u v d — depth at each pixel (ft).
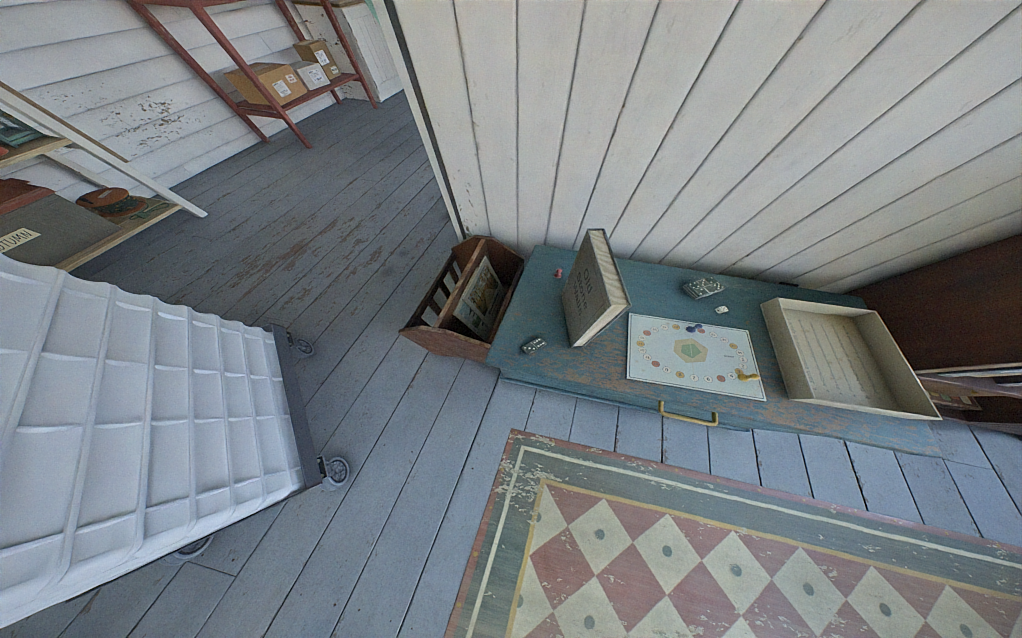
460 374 3.011
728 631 1.954
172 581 2.028
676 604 2.025
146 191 4.616
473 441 2.641
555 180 1.859
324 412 2.746
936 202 1.455
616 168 1.666
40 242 3.214
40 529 0.931
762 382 1.585
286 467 1.879
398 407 2.791
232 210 4.546
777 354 1.677
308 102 6.589
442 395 2.873
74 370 1.245
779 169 1.465
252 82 4.604
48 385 1.152
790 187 1.555
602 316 1.104
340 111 6.948
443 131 1.676
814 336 1.766
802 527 2.308
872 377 1.612
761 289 1.999
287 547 2.155
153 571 2.057
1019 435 2.794
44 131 3.625
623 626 1.954
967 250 1.692
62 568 0.913
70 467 1.056
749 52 1.064
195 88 4.786
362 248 4.111
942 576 2.154
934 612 2.037
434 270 3.895
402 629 1.921
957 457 2.660
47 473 1.014
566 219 2.197
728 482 2.482
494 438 2.649
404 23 1.206
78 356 1.264
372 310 3.471
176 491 1.305
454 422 2.722
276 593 2.007
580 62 1.205
